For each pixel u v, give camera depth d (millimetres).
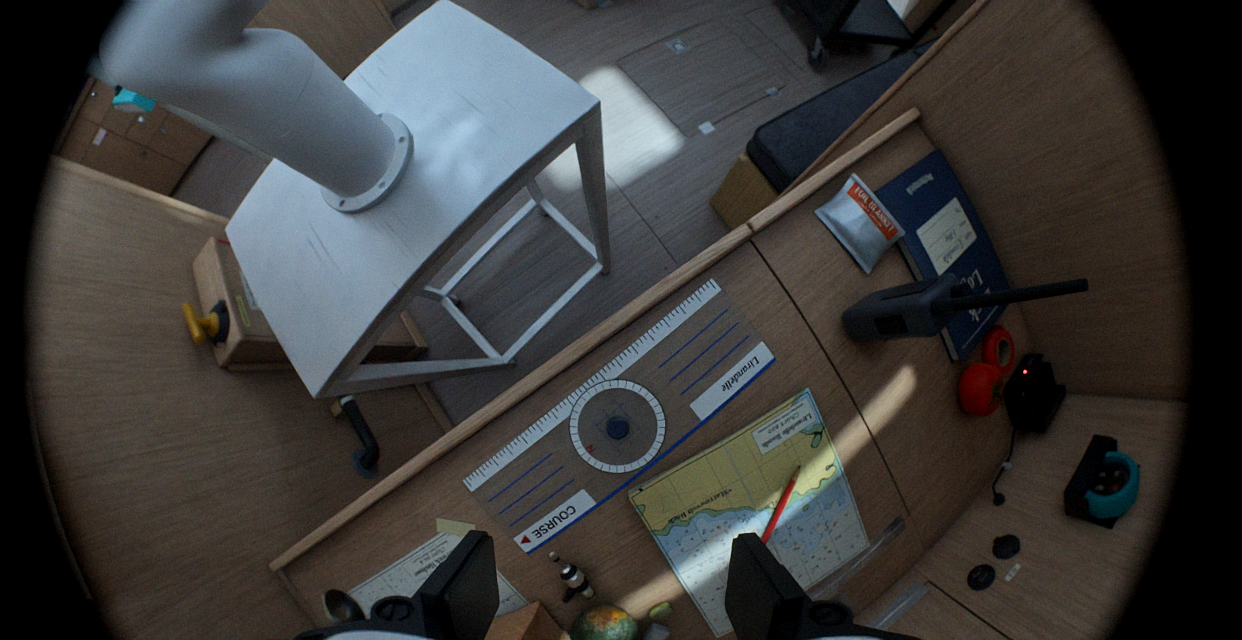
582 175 522
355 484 644
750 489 347
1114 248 175
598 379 359
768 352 358
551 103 348
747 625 84
